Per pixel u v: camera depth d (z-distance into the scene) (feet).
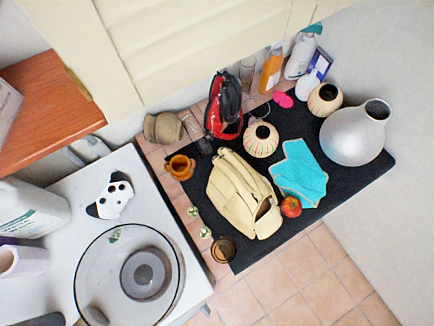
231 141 3.130
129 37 0.957
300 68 3.245
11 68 1.734
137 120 2.988
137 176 2.740
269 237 2.719
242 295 5.196
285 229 2.748
